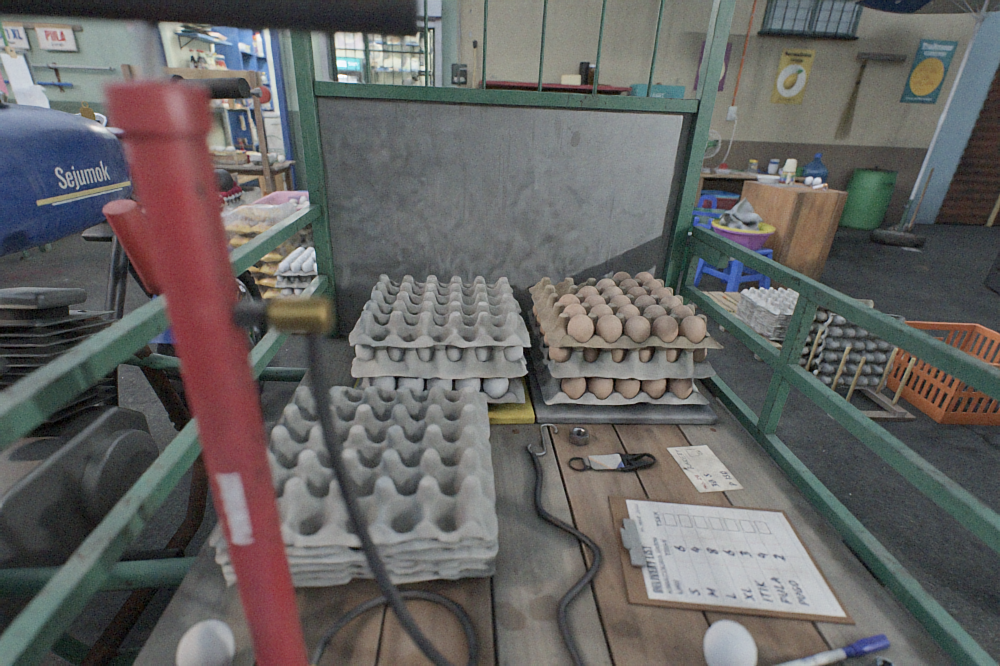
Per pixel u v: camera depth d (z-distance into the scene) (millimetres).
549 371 813
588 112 955
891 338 558
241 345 249
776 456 754
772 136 4957
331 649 470
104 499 795
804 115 4894
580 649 480
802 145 5015
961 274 3582
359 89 896
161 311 456
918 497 1385
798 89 4788
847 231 4893
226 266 232
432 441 613
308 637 479
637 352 815
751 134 4935
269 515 292
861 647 482
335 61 4427
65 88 4364
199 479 1038
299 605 509
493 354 798
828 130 4971
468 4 4311
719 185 5126
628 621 508
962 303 2975
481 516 530
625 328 798
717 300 2603
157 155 199
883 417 1730
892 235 4340
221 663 423
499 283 976
